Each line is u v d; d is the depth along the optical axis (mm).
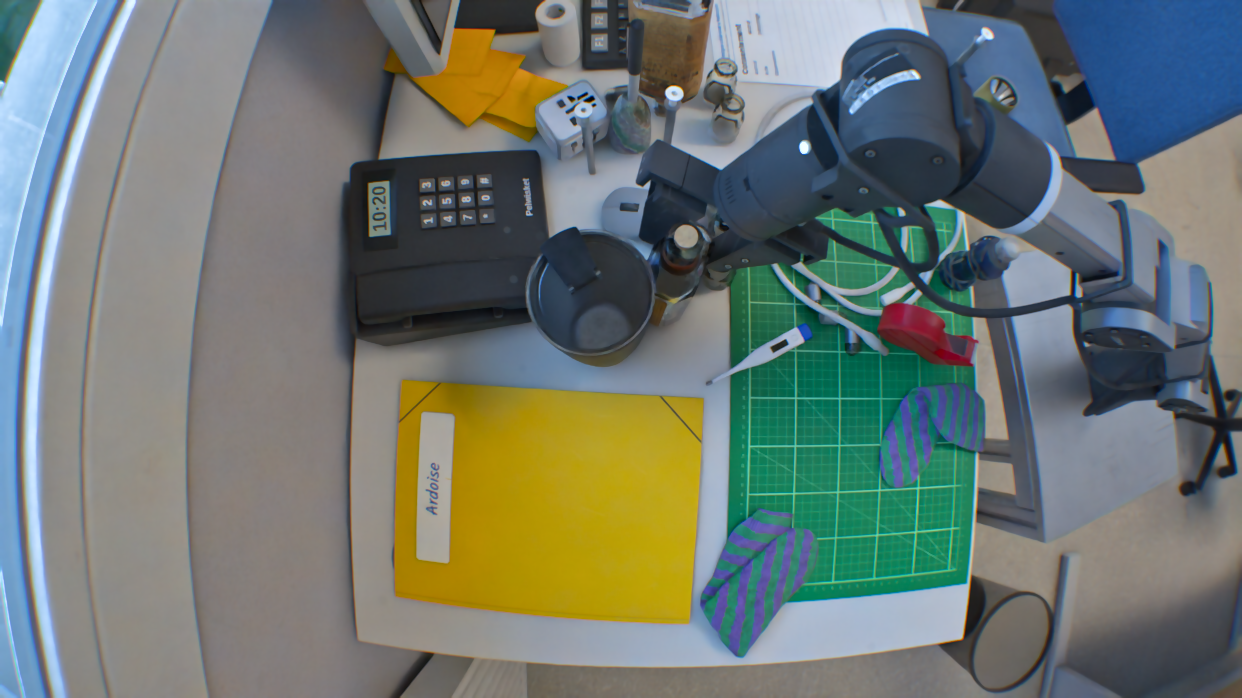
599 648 494
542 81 539
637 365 522
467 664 668
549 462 507
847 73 214
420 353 523
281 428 412
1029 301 511
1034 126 837
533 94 537
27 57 264
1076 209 222
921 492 507
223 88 268
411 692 569
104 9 174
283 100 375
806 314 525
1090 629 1177
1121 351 461
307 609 429
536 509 503
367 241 462
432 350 523
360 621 494
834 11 566
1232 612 1163
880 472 510
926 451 504
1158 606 1178
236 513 343
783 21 563
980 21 871
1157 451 493
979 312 282
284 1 343
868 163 206
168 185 236
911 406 504
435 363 522
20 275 158
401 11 341
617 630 496
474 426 510
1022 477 525
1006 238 417
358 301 429
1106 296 259
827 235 341
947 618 496
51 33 262
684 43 395
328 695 440
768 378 519
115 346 206
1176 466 491
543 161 543
